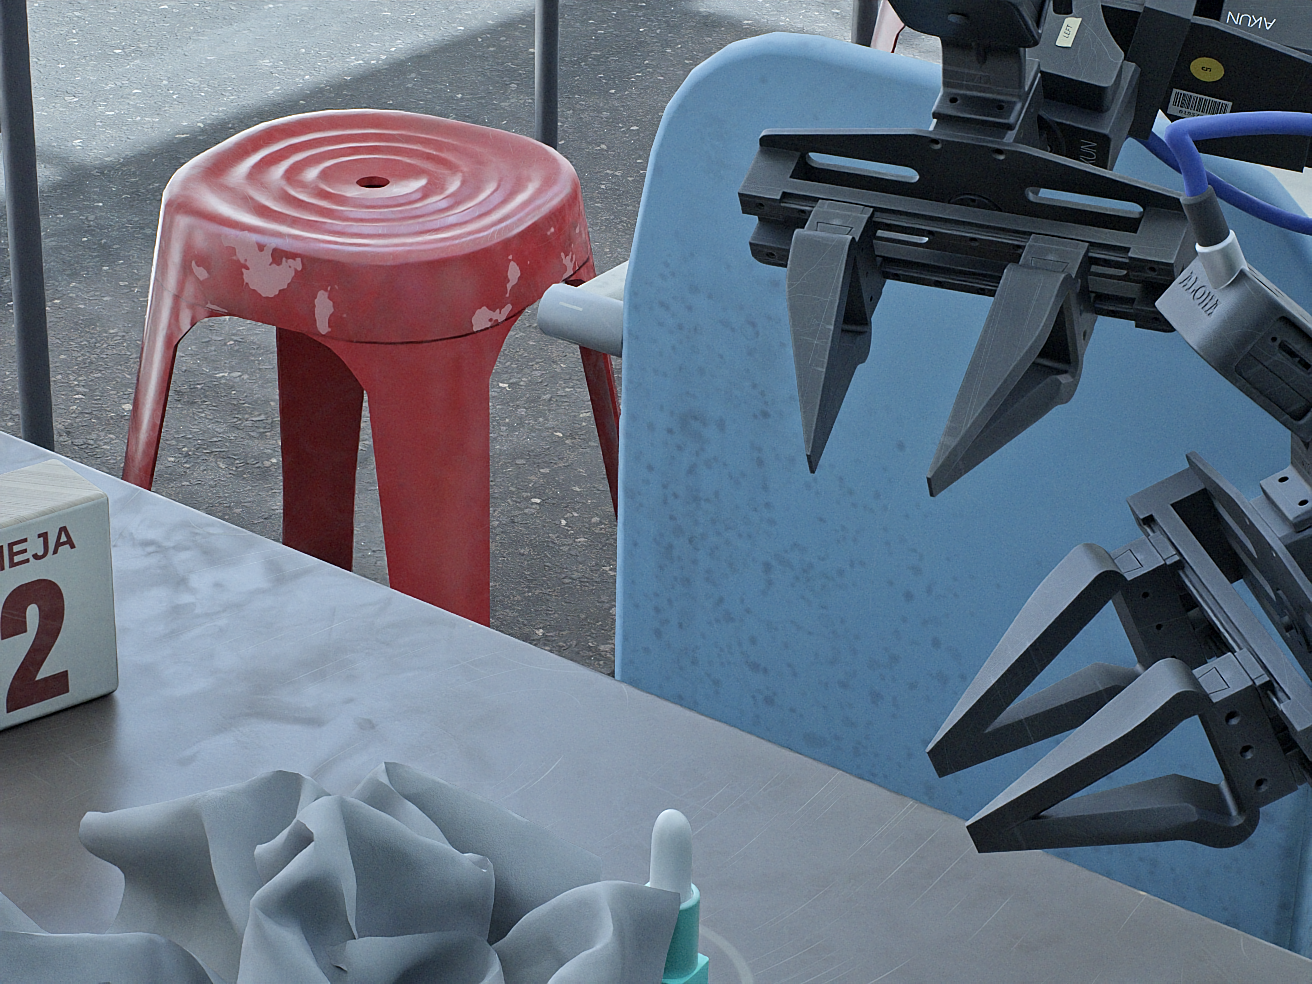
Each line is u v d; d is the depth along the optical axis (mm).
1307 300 1273
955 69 1116
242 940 976
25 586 1143
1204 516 1030
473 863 963
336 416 2726
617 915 935
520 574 2854
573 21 4142
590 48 4054
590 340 1490
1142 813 950
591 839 1108
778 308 1420
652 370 1473
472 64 3994
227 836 988
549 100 3597
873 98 1355
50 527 1140
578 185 2447
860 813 1126
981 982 1041
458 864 951
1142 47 1170
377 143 2499
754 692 1505
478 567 2382
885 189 1144
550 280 2406
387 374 2325
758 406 1446
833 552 1450
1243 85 1175
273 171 2444
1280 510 960
